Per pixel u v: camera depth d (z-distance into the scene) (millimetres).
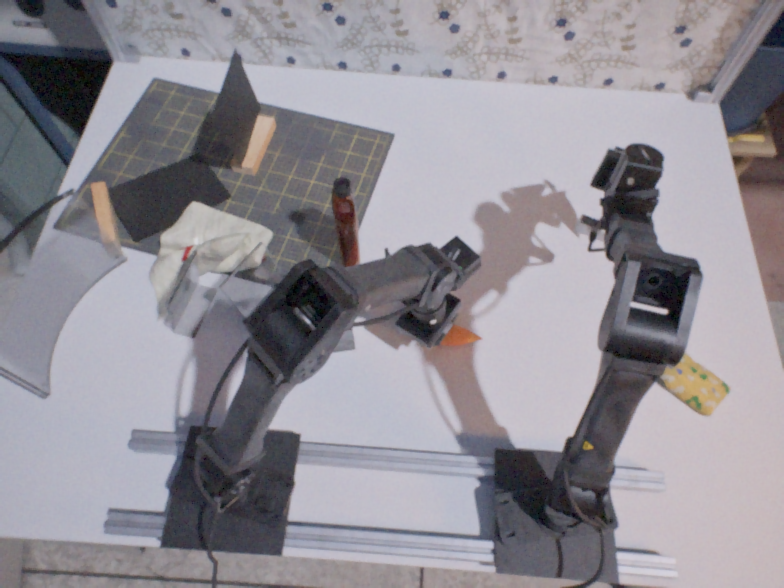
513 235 1197
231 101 1100
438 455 956
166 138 1291
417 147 1300
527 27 1265
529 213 1224
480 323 1103
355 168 1265
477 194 1244
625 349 676
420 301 814
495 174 1270
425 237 1190
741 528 945
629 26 1248
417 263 781
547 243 1190
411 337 977
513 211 1225
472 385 1045
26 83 1821
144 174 1222
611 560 885
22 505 936
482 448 993
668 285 699
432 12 1249
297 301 681
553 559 883
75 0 1449
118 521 900
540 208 1231
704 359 1080
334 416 1013
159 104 1337
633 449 999
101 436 988
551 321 1108
